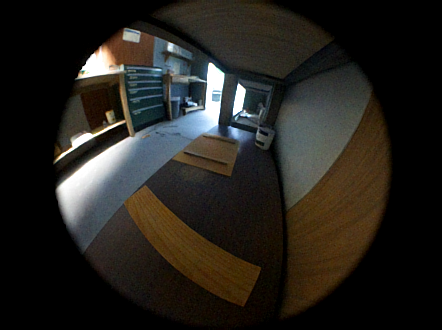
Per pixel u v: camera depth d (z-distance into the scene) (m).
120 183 0.505
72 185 0.301
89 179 0.421
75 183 0.328
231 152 0.529
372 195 0.051
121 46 0.447
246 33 0.141
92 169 0.500
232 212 0.276
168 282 0.108
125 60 0.645
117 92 0.762
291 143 0.420
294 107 0.438
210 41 0.202
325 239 0.108
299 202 0.247
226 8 0.062
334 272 0.051
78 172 0.409
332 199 0.133
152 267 0.123
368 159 0.068
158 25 0.079
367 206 0.054
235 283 0.111
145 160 0.737
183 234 0.178
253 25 0.103
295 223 0.224
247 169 0.442
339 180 0.128
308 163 0.258
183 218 0.239
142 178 0.588
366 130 0.071
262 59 0.290
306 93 0.309
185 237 0.173
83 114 0.478
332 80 0.143
